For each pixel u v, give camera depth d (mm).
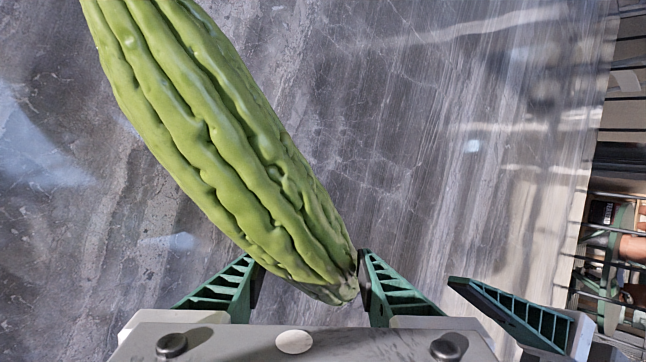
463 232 414
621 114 2192
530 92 509
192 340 78
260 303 230
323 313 270
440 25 336
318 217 123
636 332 3550
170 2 78
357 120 273
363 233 292
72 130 153
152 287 183
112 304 171
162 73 80
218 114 87
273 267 136
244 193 100
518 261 551
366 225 293
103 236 165
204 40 82
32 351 152
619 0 803
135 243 175
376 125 288
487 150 434
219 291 124
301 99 234
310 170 125
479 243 447
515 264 544
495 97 433
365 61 272
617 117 2243
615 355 184
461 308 432
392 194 313
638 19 1409
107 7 73
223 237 207
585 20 655
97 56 156
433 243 370
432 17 325
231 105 90
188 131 86
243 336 80
